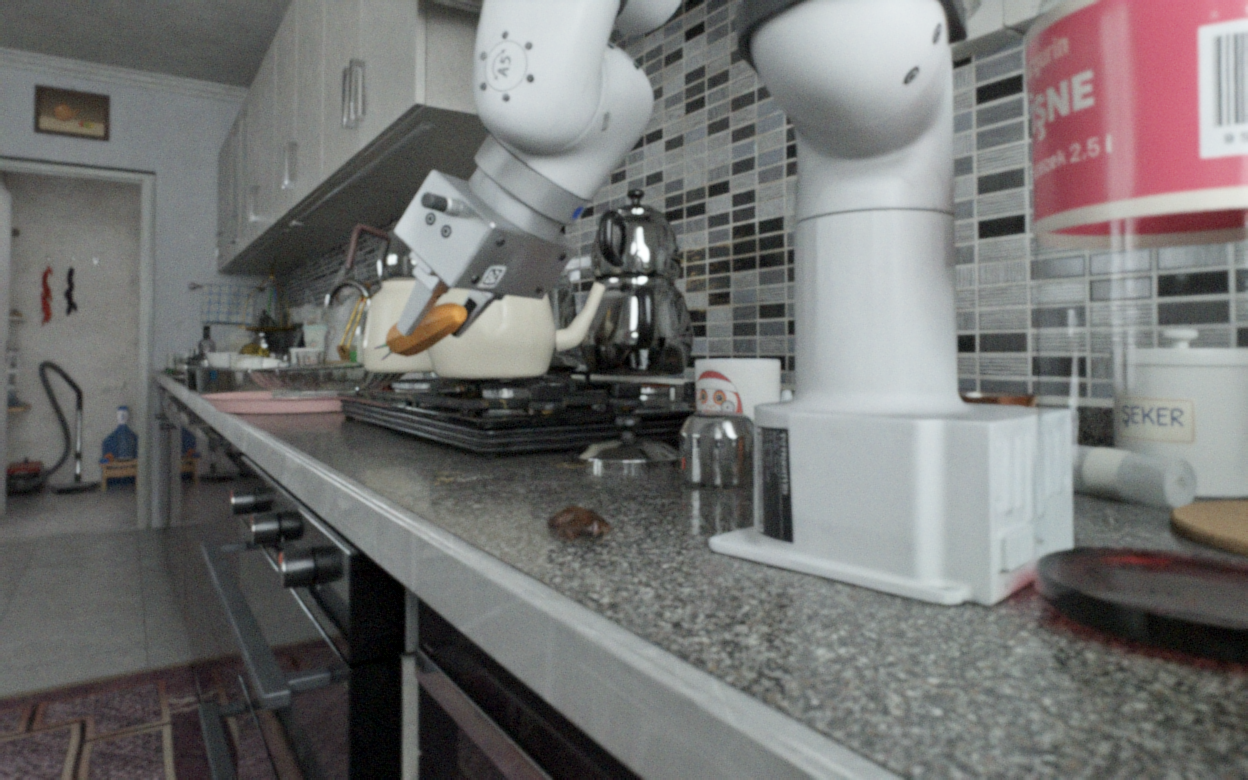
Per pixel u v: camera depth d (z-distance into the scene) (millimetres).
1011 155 809
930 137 378
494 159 467
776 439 379
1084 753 197
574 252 540
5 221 4542
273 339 3997
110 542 3981
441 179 466
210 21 3632
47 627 2749
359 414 1127
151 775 1777
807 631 284
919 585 320
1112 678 242
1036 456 347
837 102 311
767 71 321
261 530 775
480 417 763
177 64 4174
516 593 332
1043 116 299
